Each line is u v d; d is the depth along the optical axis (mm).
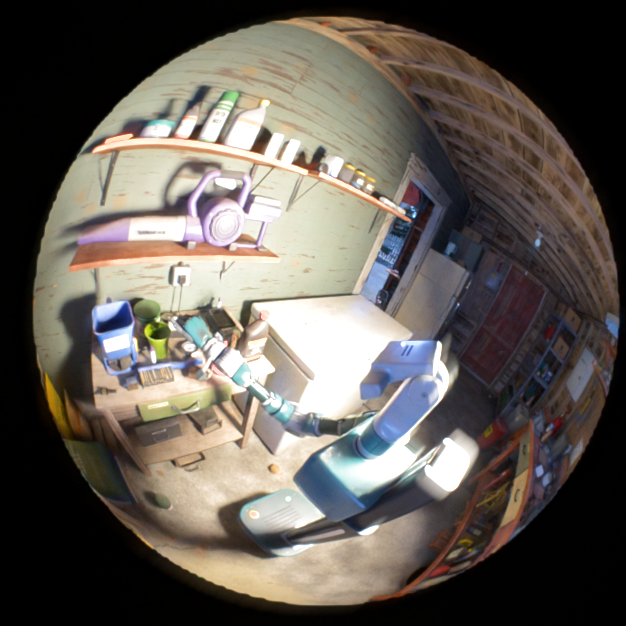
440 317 2802
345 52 601
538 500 313
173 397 662
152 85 208
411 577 458
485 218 3145
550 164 511
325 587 432
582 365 973
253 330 897
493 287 3078
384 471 385
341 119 994
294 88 708
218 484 1001
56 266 334
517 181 1228
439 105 1100
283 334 1138
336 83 789
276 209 862
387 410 378
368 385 304
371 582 483
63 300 440
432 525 1022
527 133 522
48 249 220
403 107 1157
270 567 550
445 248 3202
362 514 378
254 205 788
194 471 959
